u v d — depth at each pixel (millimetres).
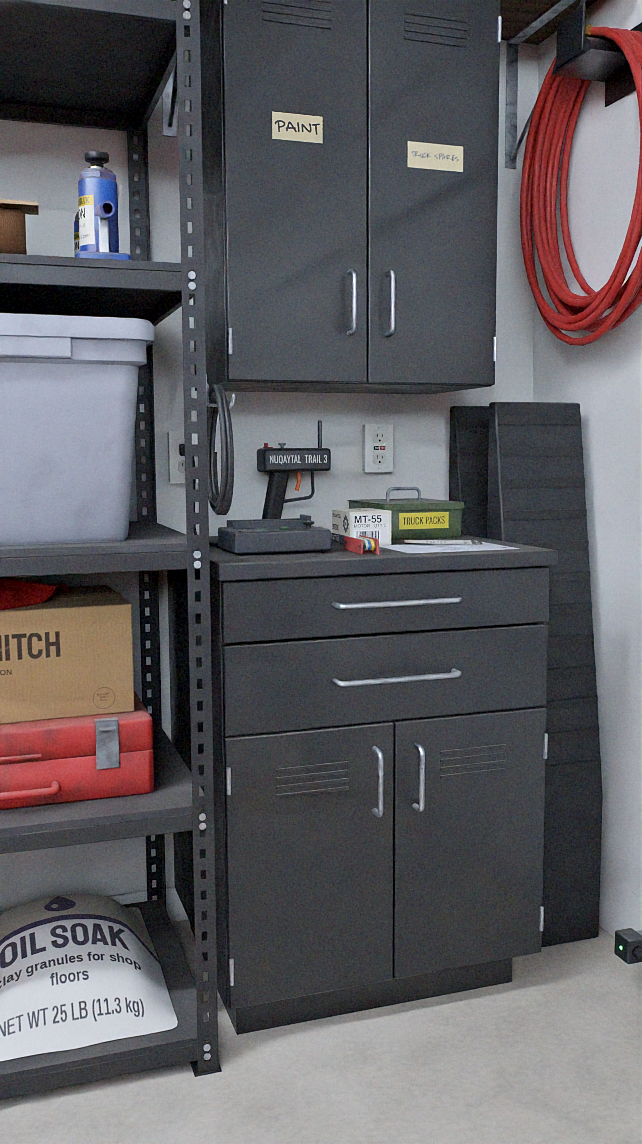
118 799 1763
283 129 1926
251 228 1928
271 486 2196
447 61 2016
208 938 1761
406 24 1981
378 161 1993
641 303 2092
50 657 1749
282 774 1802
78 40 1727
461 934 1958
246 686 1763
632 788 2192
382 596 1826
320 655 1801
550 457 2228
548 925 2228
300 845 1829
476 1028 1922
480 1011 1980
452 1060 1821
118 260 1592
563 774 2207
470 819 1936
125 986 1831
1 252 1643
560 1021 1944
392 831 1885
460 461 2378
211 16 1947
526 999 2023
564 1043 1871
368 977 1903
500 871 1970
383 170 1999
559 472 2234
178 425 2252
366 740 1848
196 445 1659
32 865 2256
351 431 2383
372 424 2366
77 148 2121
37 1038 1740
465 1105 1696
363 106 1971
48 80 1912
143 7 1562
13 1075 1681
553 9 2211
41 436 1633
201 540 1680
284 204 1943
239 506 2317
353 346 2019
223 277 1941
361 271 2007
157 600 2225
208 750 1723
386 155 1997
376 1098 1715
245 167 1912
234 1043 1878
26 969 1829
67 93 1982
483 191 2071
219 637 1762
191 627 1690
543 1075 1776
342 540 2053
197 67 1594
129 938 1964
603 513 2253
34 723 1745
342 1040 1885
